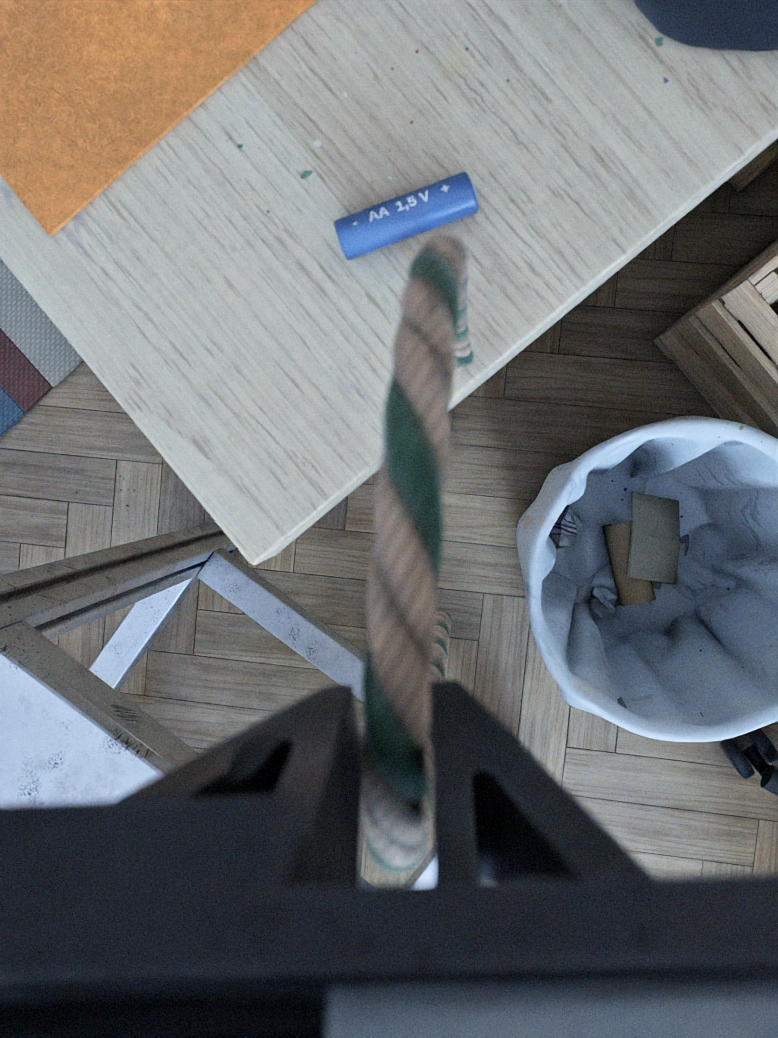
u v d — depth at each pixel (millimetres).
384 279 317
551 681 1079
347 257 308
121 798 95
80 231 326
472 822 105
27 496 1128
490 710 1088
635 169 307
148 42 317
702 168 304
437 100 311
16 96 323
